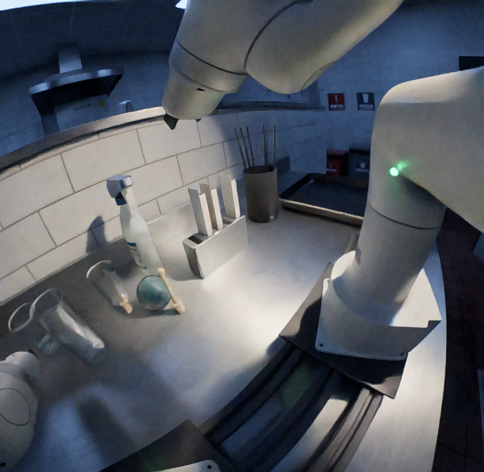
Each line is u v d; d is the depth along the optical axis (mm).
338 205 544
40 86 1161
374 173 124
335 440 83
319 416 126
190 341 265
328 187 684
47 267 353
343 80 2090
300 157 1087
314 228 469
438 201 82
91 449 103
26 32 818
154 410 167
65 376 200
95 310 343
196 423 150
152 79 2796
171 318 311
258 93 3341
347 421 96
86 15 1076
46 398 154
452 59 704
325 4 54
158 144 488
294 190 687
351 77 1971
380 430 79
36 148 280
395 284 119
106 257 440
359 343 146
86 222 407
